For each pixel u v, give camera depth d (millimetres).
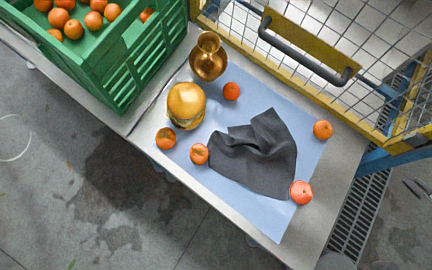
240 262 1283
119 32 526
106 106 727
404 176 1466
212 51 670
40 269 1222
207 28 789
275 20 595
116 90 633
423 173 1478
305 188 638
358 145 732
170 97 646
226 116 736
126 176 1381
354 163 715
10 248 1245
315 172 701
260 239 641
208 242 1303
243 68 790
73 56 479
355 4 897
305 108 759
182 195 1366
